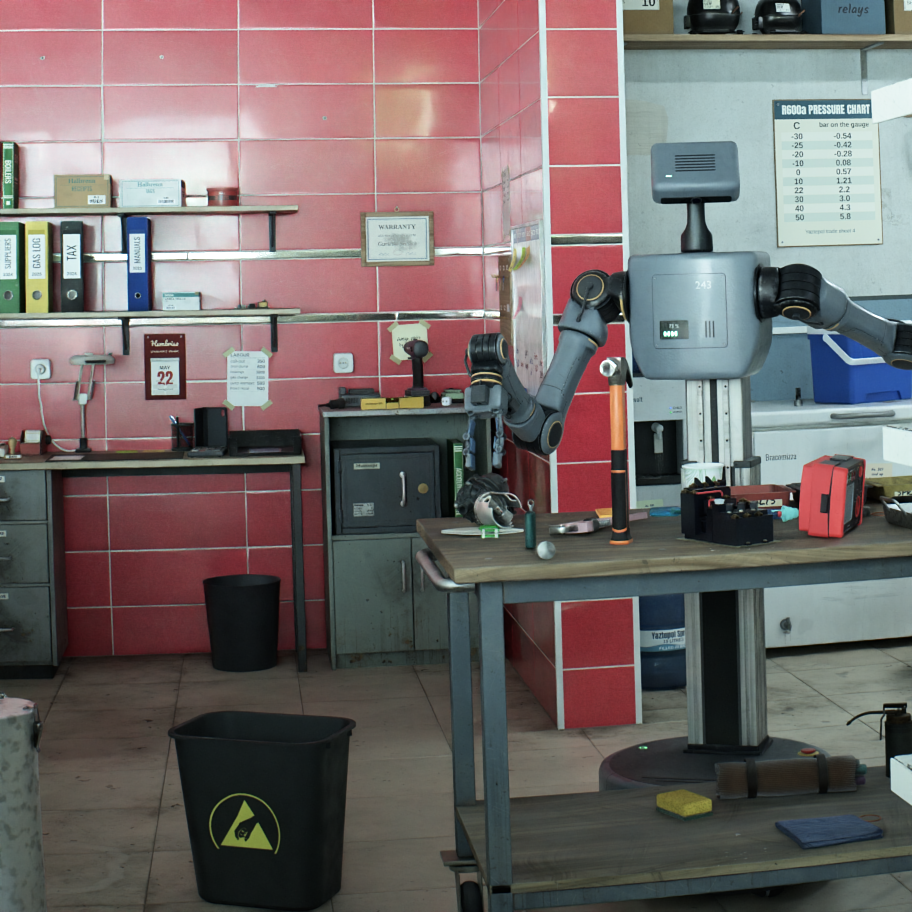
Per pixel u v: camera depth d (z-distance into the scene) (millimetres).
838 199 7389
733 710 4147
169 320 6830
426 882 4031
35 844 2581
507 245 6441
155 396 6787
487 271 6976
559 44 5702
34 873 2570
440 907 3857
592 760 5113
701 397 4227
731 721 4146
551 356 5599
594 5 5737
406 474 6548
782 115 7377
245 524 6809
